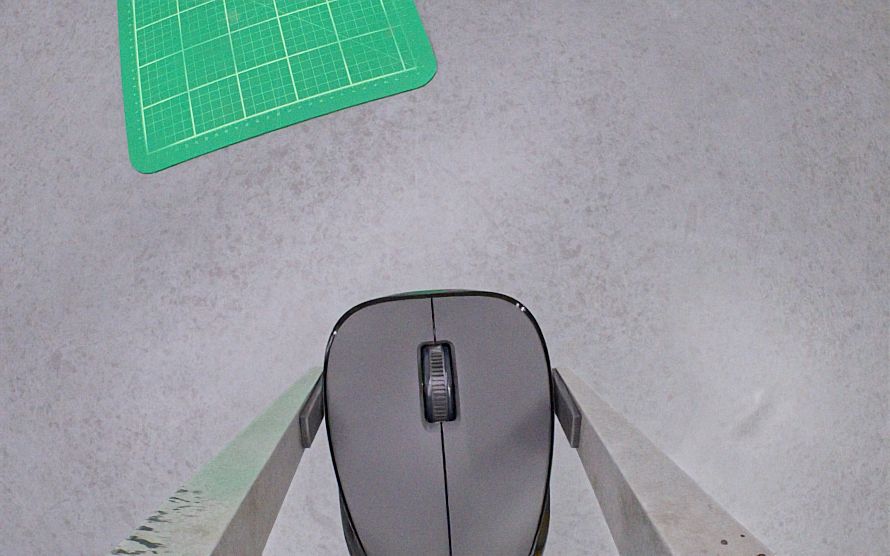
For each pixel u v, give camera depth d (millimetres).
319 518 410
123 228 444
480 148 461
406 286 441
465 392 133
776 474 421
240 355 429
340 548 406
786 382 435
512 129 465
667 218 456
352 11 478
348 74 467
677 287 446
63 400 418
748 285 448
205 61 468
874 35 501
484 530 123
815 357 439
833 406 431
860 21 503
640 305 443
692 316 442
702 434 426
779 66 487
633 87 475
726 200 460
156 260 440
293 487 414
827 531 412
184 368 426
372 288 440
